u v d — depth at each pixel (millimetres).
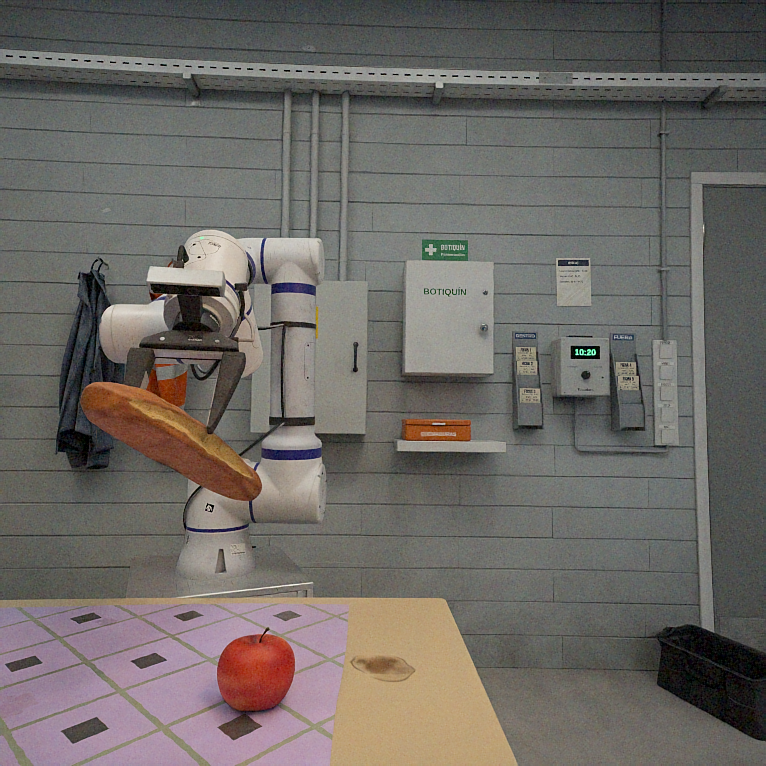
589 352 2242
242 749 438
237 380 696
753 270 2411
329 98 2408
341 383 2180
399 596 2279
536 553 2307
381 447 2317
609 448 2343
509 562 2302
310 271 1399
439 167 2403
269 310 2191
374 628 690
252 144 2386
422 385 2339
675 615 2306
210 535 1369
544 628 2287
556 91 2364
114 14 2405
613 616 2299
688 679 2066
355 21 2434
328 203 2379
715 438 2359
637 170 2425
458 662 598
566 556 2310
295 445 1373
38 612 740
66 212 2345
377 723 478
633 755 1716
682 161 2433
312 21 2429
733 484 2348
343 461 2309
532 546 2309
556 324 2375
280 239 1414
